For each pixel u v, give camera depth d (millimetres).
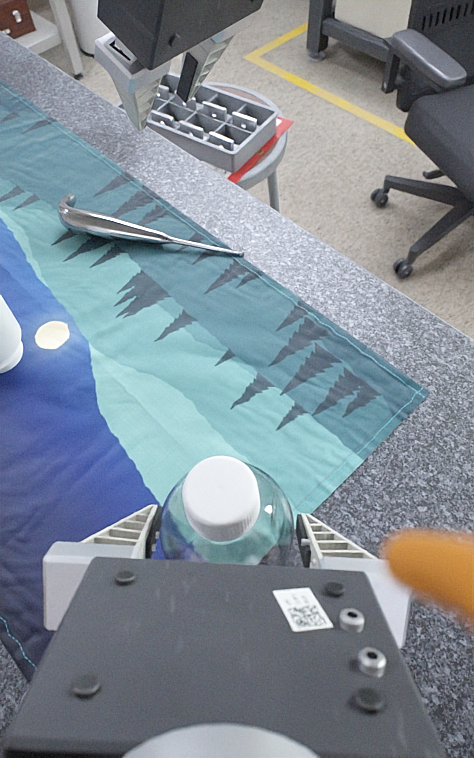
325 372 389
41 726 104
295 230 468
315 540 206
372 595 154
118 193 503
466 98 1475
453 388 379
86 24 2370
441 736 273
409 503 337
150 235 454
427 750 104
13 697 290
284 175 1991
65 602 176
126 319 423
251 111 1038
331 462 352
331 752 102
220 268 447
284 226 472
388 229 1820
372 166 1998
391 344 401
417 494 340
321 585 157
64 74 619
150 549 206
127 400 383
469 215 1691
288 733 106
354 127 2128
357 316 416
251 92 1122
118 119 567
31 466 360
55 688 113
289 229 469
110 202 497
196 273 445
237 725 98
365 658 124
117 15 248
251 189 1957
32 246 470
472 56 1567
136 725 106
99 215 456
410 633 298
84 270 452
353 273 439
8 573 323
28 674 295
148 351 405
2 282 449
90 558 174
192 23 254
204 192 500
